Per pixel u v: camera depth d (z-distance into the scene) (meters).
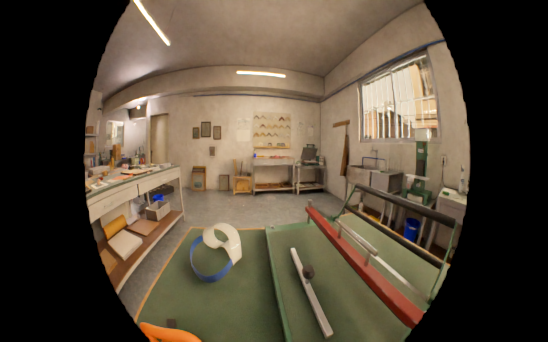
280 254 0.344
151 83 2.676
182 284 0.210
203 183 3.424
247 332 0.150
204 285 0.232
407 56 1.083
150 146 3.150
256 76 3.397
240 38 2.277
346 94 2.799
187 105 3.310
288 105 3.940
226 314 0.178
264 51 2.770
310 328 0.144
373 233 0.417
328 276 0.256
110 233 0.507
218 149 3.611
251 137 3.784
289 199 3.197
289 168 4.018
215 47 2.420
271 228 0.477
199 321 0.142
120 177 0.696
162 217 1.477
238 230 0.491
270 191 3.773
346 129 2.830
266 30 2.111
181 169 3.399
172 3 0.961
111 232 0.534
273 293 0.244
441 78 0.532
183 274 0.239
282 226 0.495
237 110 3.646
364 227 0.471
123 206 1.060
